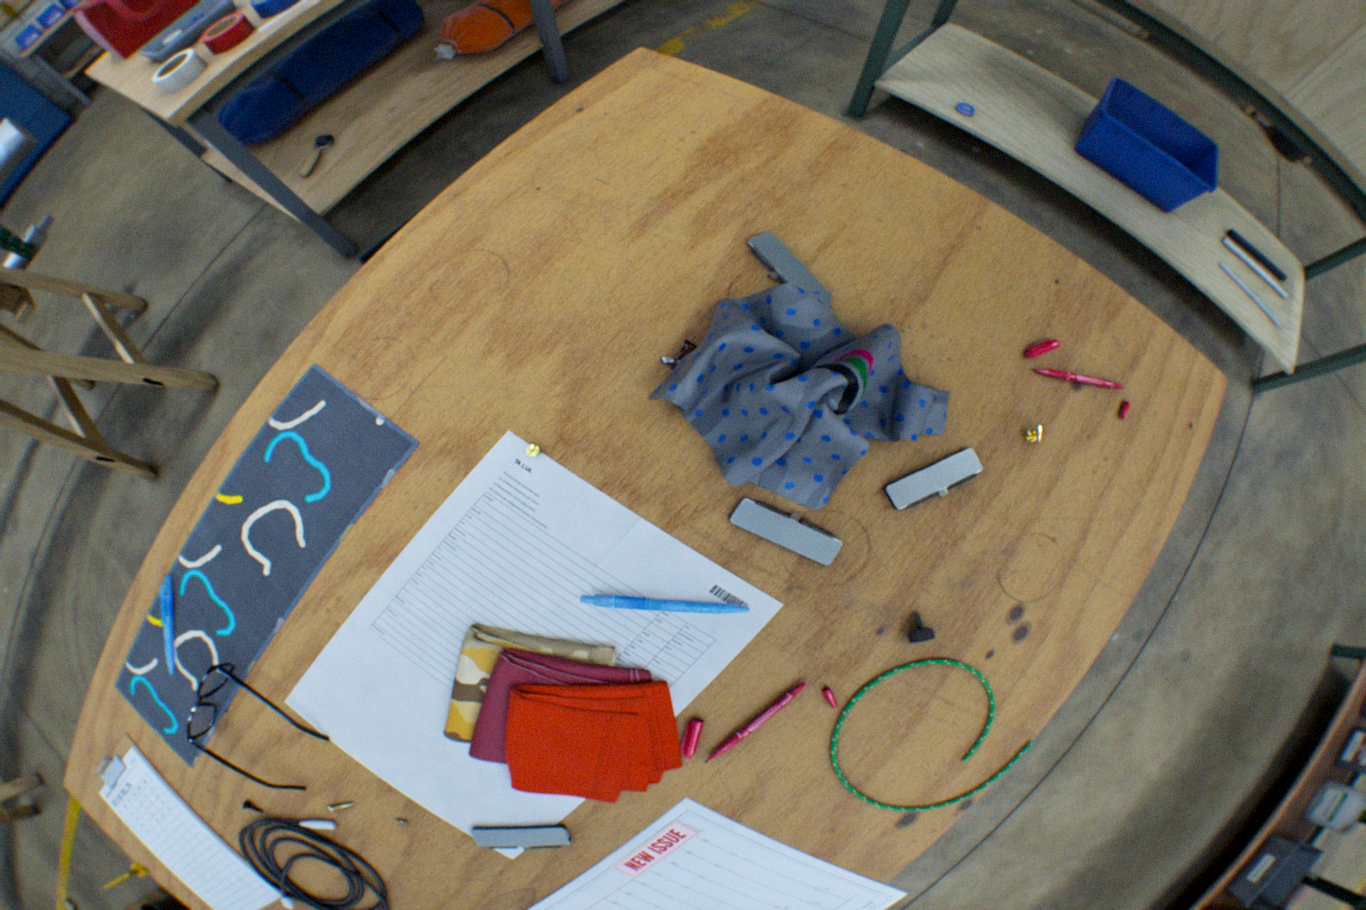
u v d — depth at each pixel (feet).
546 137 1.918
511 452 1.671
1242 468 4.242
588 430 1.686
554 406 1.701
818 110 5.025
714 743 1.491
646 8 5.442
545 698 1.437
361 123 4.309
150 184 5.085
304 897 1.259
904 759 1.467
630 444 1.677
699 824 1.426
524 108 5.053
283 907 1.261
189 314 4.628
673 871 1.381
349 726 1.483
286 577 1.584
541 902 1.339
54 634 3.858
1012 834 3.558
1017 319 1.759
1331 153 1.804
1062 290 1.785
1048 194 4.848
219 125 2.548
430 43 4.558
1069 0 5.858
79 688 3.732
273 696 1.497
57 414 4.422
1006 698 1.500
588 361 1.729
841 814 1.428
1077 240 4.734
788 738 1.492
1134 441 1.670
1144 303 4.601
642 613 1.575
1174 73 5.550
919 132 4.982
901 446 1.672
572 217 1.837
